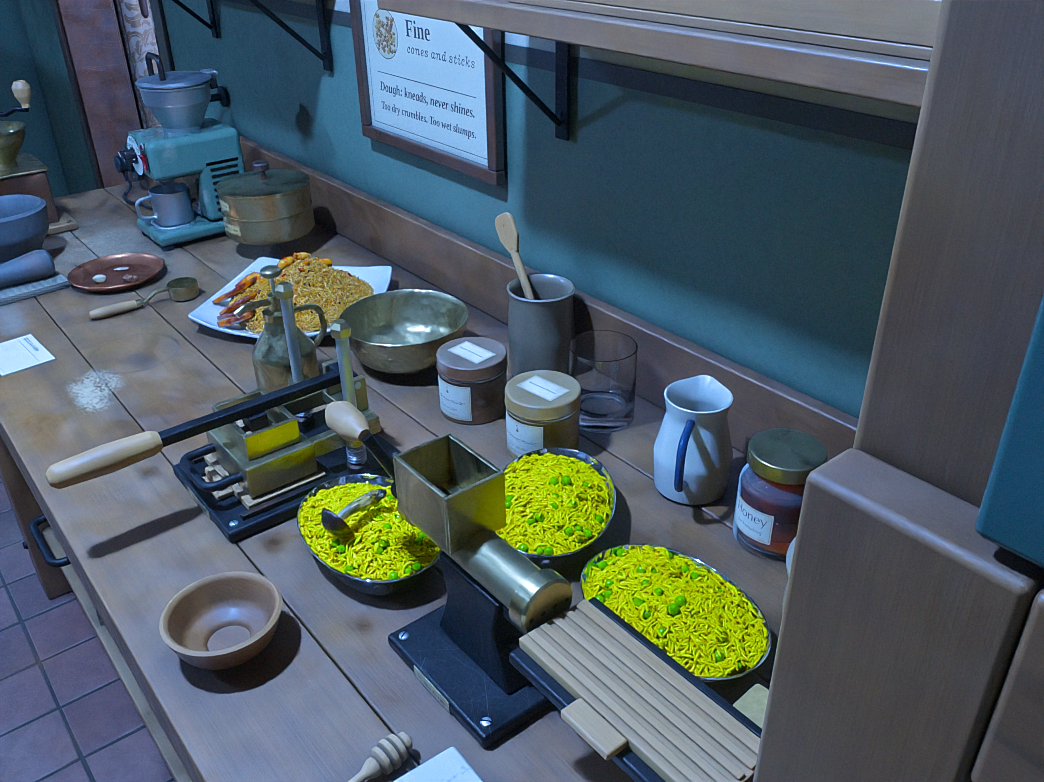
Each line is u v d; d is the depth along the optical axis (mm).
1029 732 209
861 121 798
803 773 278
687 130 958
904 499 226
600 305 1138
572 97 1081
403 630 771
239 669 753
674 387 930
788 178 878
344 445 967
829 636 250
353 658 761
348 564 815
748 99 884
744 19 630
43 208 1507
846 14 572
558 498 875
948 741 229
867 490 230
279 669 752
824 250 873
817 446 838
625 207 1071
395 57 1335
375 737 691
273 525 918
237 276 1429
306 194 1516
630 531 900
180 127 1551
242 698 726
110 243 1631
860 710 250
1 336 1308
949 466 230
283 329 1111
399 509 727
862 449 250
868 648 240
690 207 991
